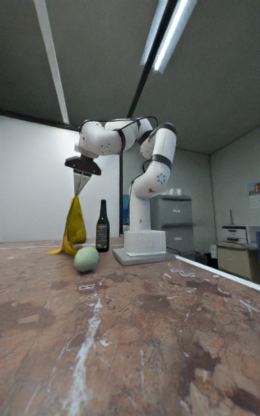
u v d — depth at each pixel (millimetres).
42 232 974
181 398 89
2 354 121
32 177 994
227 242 1834
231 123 1885
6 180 937
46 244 777
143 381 99
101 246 538
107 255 491
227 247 1706
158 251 440
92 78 1281
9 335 141
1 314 175
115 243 784
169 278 281
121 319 163
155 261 400
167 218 1454
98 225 552
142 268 346
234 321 157
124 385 97
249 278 1484
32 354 120
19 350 124
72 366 110
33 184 990
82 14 889
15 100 1498
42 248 649
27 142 1010
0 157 941
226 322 156
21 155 986
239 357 116
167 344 129
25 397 90
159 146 414
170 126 442
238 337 136
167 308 183
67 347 127
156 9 819
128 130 439
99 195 1149
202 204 2528
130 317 166
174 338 135
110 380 100
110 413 82
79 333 143
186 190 2439
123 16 899
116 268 348
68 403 87
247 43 1042
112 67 1192
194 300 201
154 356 117
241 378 100
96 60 1140
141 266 362
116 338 136
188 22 930
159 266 360
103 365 110
